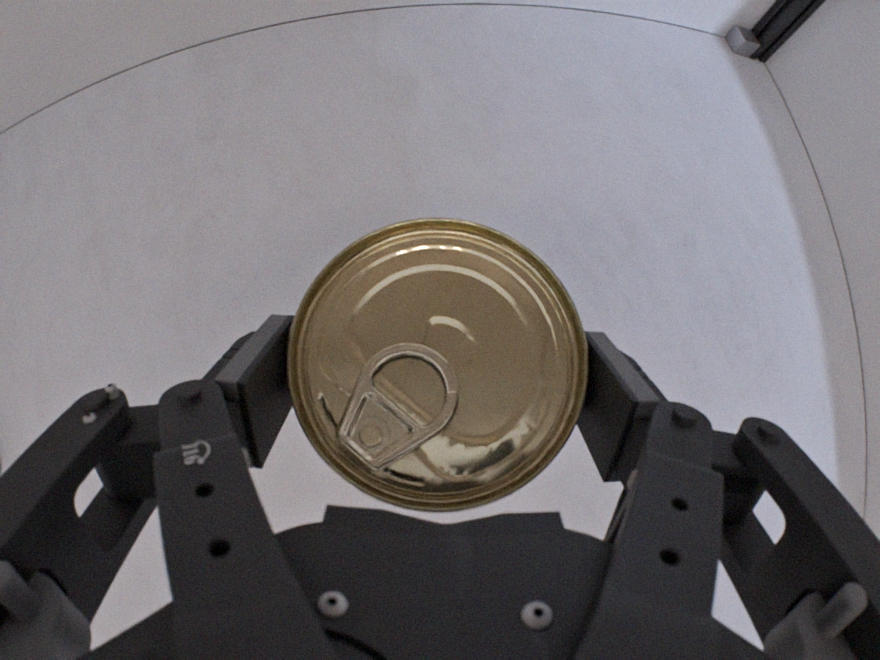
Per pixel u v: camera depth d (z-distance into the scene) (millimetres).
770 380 384
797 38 375
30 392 343
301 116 402
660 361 381
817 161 424
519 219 395
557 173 404
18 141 389
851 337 400
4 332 350
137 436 60
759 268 403
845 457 376
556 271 389
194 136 395
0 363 345
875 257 354
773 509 363
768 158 430
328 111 404
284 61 413
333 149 397
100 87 404
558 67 427
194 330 365
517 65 424
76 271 367
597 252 394
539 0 433
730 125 432
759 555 58
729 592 347
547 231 394
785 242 412
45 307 359
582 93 423
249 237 380
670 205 407
